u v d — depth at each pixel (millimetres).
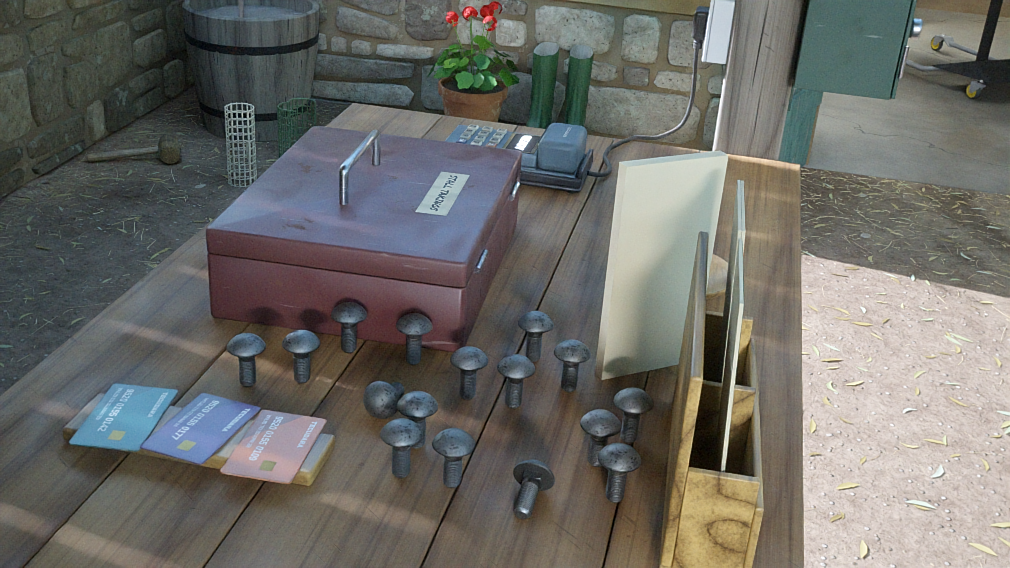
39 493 801
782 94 1499
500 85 4230
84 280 3047
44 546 753
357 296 1004
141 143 3995
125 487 813
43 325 2816
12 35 3406
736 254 782
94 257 3173
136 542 762
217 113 4038
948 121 4847
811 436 2596
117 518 783
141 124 4158
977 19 6716
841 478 2456
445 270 977
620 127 4323
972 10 6839
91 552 750
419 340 981
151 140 4028
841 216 3808
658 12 4118
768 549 798
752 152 1543
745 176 1466
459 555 771
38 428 871
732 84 1509
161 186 3657
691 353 721
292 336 931
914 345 3023
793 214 1360
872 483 2447
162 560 748
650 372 1006
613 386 981
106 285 3031
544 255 1211
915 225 3777
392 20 4365
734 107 1521
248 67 3910
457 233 1027
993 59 5596
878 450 2563
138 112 4178
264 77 3947
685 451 716
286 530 783
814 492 2405
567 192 1376
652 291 968
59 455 842
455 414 926
